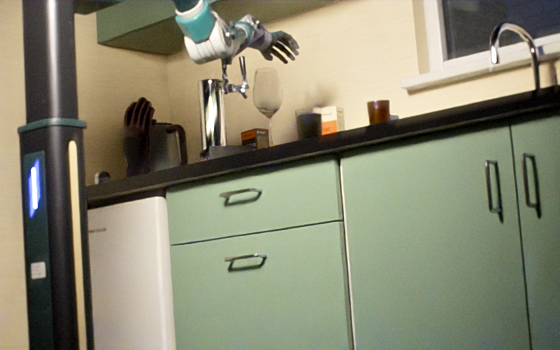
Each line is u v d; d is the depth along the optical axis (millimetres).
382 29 3566
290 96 3810
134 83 4102
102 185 3453
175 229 3286
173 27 3856
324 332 2894
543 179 2499
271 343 3013
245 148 3242
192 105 4128
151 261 3331
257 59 3922
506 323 2541
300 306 2952
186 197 3262
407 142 2753
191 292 3228
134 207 3394
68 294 2430
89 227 3533
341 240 2880
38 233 2472
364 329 2809
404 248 2741
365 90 3599
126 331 3390
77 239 2467
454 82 3375
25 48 2569
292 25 3822
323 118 3455
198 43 2777
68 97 2522
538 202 2504
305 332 2936
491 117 2571
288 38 3289
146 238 3351
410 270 2726
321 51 3730
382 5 3571
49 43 2519
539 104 2468
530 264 2509
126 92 4069
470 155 2630
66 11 2552
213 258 3176
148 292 3333
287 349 2974
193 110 4123
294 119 3793
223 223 3157
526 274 2514
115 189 3411
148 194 3500
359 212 2839
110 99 4011
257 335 3048
